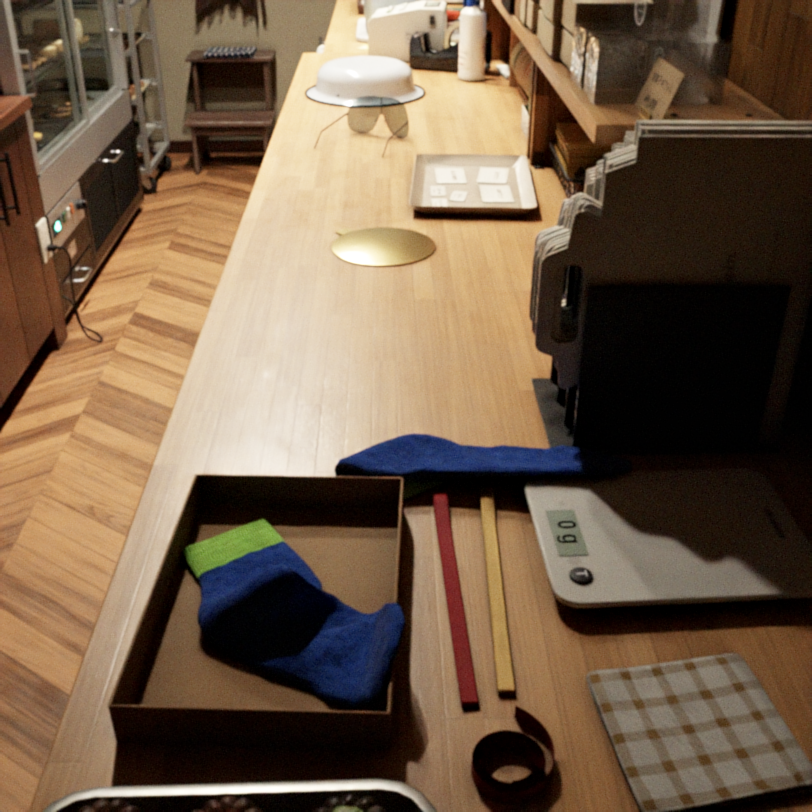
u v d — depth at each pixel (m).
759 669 0.680
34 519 2.219
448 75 2.399
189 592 0.746
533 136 1.704
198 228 3.882
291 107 2.108
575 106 1.007
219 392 1.020
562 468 0.845
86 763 0.609
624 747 0.612
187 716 0.608
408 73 2.170
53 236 2.922
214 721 0.609
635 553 0.763
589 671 0.679
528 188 1.574
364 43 2.781
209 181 4.416
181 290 3.348
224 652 0.686
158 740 0.620
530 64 2.024
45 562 2.087
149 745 0.622
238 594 0.688
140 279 3.432
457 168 1.701
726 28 1.096
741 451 0.920
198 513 0.834
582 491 0.836
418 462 0.870
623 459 0.882
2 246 2.517
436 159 1.723
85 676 0.673
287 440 0.939
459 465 0.859
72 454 2.455
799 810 0.579
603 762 0.611
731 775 0.595
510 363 1.078
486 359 1.086
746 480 0.850
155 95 4.685
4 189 2.532
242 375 1.053
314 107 2.108
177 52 4.585
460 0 3.437
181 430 0.955
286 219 1.484
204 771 0.604
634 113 0.948
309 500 0.838
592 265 0.832
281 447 0.929
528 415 0.981
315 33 4.559
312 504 0.840
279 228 1.450
